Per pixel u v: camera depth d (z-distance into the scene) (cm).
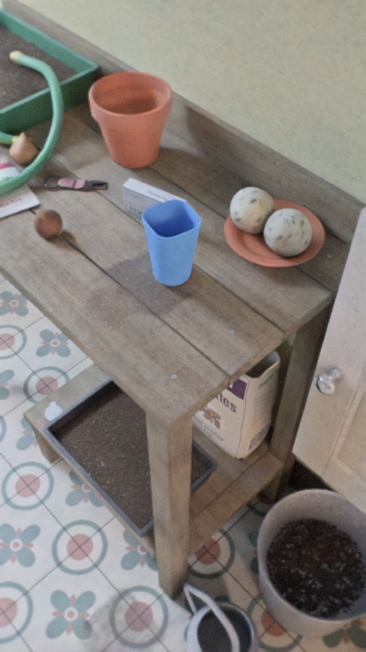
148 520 122.0
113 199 96.8
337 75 78.4
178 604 134.4
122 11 102.2
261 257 87.3
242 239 90.0
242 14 84.3
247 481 130.9
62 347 176.8
